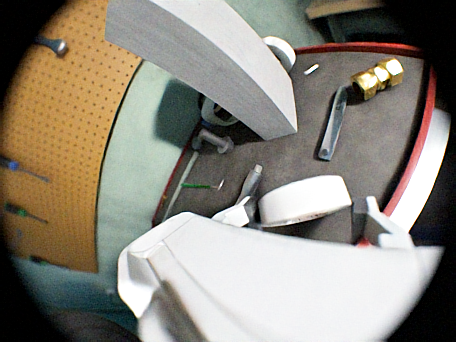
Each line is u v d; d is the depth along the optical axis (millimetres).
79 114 221
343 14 218
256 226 151
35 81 113
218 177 254
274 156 173
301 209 67
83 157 271
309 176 130
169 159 432
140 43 68
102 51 181
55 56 119
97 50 173
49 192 238
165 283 53
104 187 360
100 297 623
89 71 188
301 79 166
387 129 74
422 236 137
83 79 189
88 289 524
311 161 133
